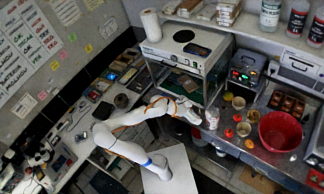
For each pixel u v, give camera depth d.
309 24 0.809
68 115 1.804
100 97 1.796
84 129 1.644
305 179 0.929
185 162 1.395
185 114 1.051
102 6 1.613
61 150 1.575
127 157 0.992
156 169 1.092
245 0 0.983
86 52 1.730
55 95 1.676
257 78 1.146
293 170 0.983
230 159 1.762
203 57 1.037
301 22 0.729
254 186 1.729
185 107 1.017
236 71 1.238
